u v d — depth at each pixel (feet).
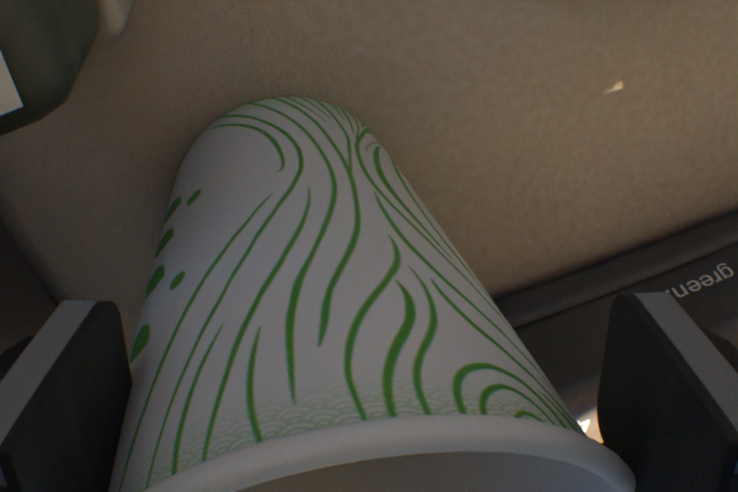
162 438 0.259
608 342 0.318
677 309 0.284
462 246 0.648
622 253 0.694
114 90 0.505
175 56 0.502
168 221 0.452
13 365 0.239
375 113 0.561
